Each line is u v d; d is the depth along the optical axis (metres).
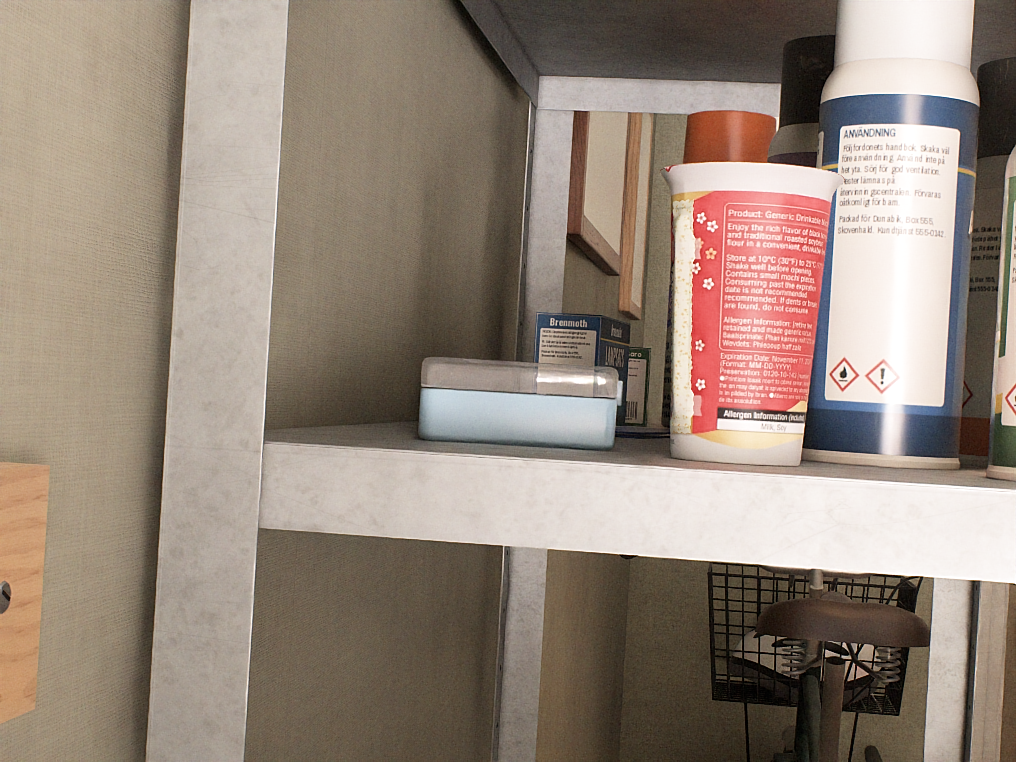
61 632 0.534
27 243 0.492
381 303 0.970
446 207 1.157
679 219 0.621
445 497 0.563
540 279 1.463
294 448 0.571
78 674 0.550
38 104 0.494
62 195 0.515
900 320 0.677
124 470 0.580
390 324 0.998
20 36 0.480
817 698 2.581
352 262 0.894
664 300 3.444
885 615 1.945
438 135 1.113
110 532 0.571
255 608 0.750
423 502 0.564
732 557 0.550
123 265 0.568
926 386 0.679
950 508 0.540
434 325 1.138
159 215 0.600
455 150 1.179
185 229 0.575
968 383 0.765
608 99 1.455
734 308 0.610
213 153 0.574
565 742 2.262
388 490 0.566
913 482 0.545
